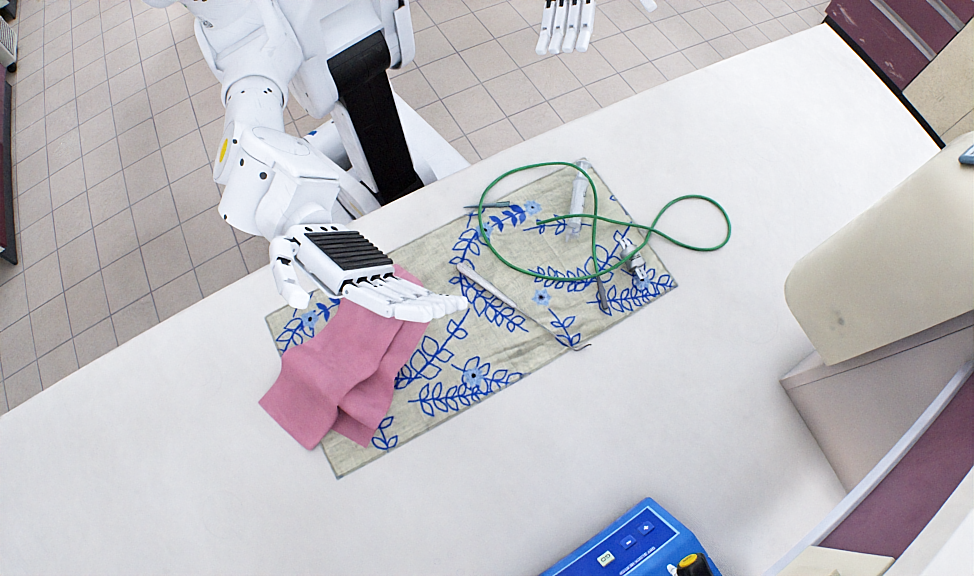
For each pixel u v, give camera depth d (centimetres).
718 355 69.3
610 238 75.0
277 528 58.5
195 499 59.0
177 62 200.9
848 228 46.5
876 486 32.3
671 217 77.0
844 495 62.2
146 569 54.9
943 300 36.5
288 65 65.7
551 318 70.2
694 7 225.9
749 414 66.4
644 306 71.4
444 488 61.7
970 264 32.8
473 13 215.0
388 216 75.0
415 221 74.8
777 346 70.1
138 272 164.0
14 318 154.5
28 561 53.1
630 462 63.7
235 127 51.4
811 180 81.5
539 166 79.2
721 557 59.2
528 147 80.4
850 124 87.5
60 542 54.7
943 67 174.4
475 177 78.0
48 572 52.9
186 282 163.5
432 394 65.8
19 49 207.0
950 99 178.3
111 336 154.9
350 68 80.7
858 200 80.7
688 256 74.7
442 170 138.8
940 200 33.5
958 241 33.1
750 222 77.5
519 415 65.4
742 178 80.6
